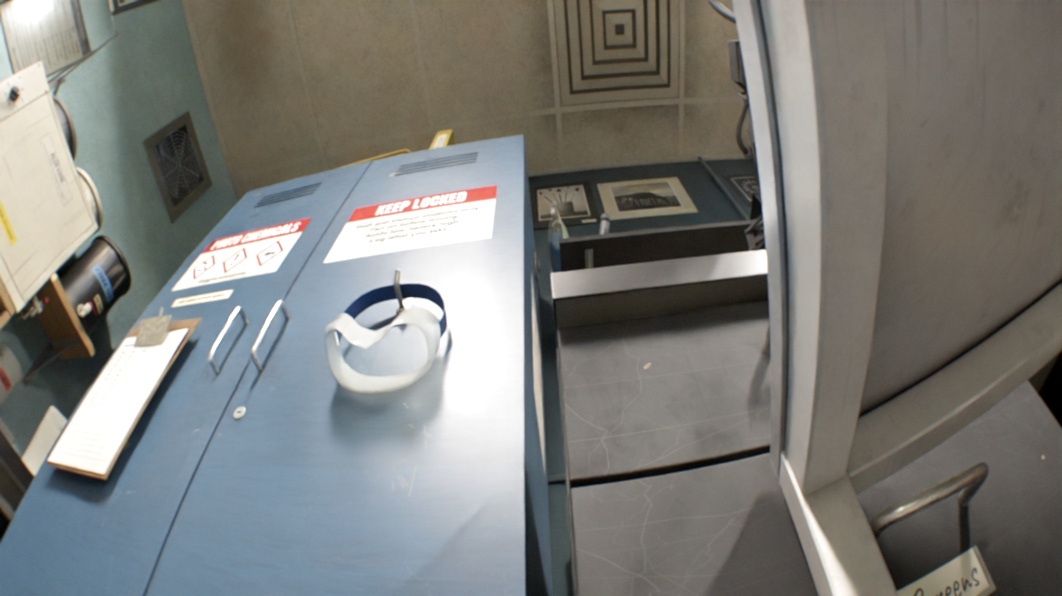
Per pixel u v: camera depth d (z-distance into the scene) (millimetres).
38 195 533
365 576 354
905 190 132
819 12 80
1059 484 155
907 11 99
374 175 1087
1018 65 100
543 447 843
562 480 927
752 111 134
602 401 300
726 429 268
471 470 435
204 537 376
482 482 423
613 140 2043
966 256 148
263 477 438
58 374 927
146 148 1397
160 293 806
